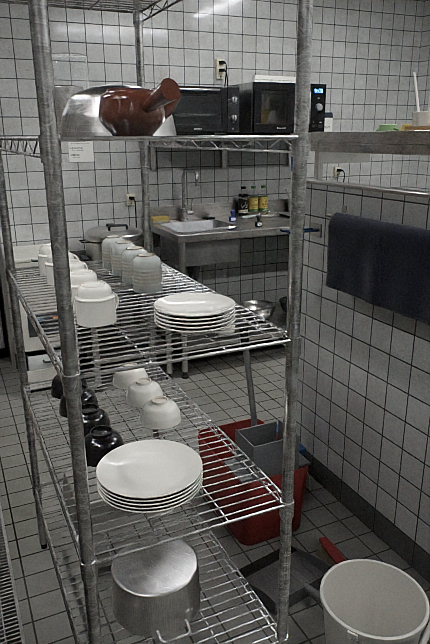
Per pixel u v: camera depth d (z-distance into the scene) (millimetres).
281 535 1242
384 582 1584
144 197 1794
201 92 3183
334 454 2229
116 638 1638
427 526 1806
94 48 3219
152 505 1168
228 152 3728
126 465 1286
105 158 3413
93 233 3158
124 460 1298
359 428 2059
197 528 2094
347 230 1832
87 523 1018
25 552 1979
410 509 1868
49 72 791
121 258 1509
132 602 1325
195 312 1138
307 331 2284
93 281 1209
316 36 3759
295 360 1111
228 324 1126
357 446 2085
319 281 2161
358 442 2076
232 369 3514
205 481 2224
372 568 1590
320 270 2146
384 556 1949
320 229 2103
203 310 1150
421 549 1846
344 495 2205
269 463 1929
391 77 4087
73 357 921
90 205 3453
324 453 2293
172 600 1326
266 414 2945
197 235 3126
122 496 1165
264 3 3553
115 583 1354
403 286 1637
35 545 2013
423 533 1827
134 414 2955
